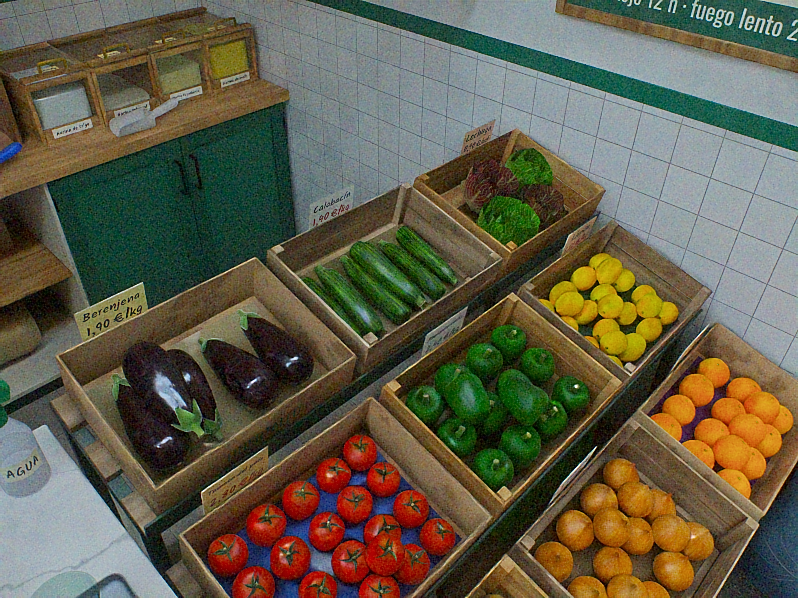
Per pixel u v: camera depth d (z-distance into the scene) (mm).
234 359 1149
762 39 1295
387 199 1501
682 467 1298
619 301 1519
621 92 1559
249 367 1136
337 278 1332
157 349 1077
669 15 1402
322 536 1066
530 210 1541
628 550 1238
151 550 1051
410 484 1205
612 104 1593
